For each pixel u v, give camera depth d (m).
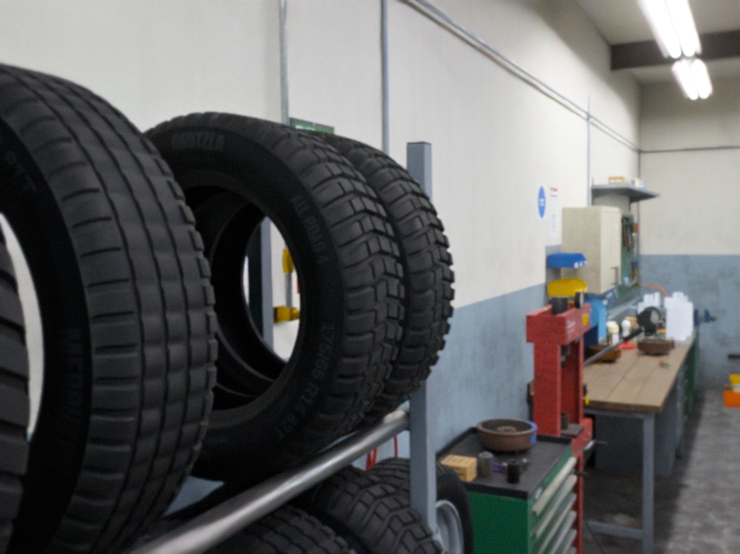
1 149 0.651
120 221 0.653
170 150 1.131
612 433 5.540
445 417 3.030
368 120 2.378
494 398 3.618
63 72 1.320
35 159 0.640
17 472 0.545
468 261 3.251
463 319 3.205
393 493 1.413
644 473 3.921
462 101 3.152
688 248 8.192
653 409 3.851
